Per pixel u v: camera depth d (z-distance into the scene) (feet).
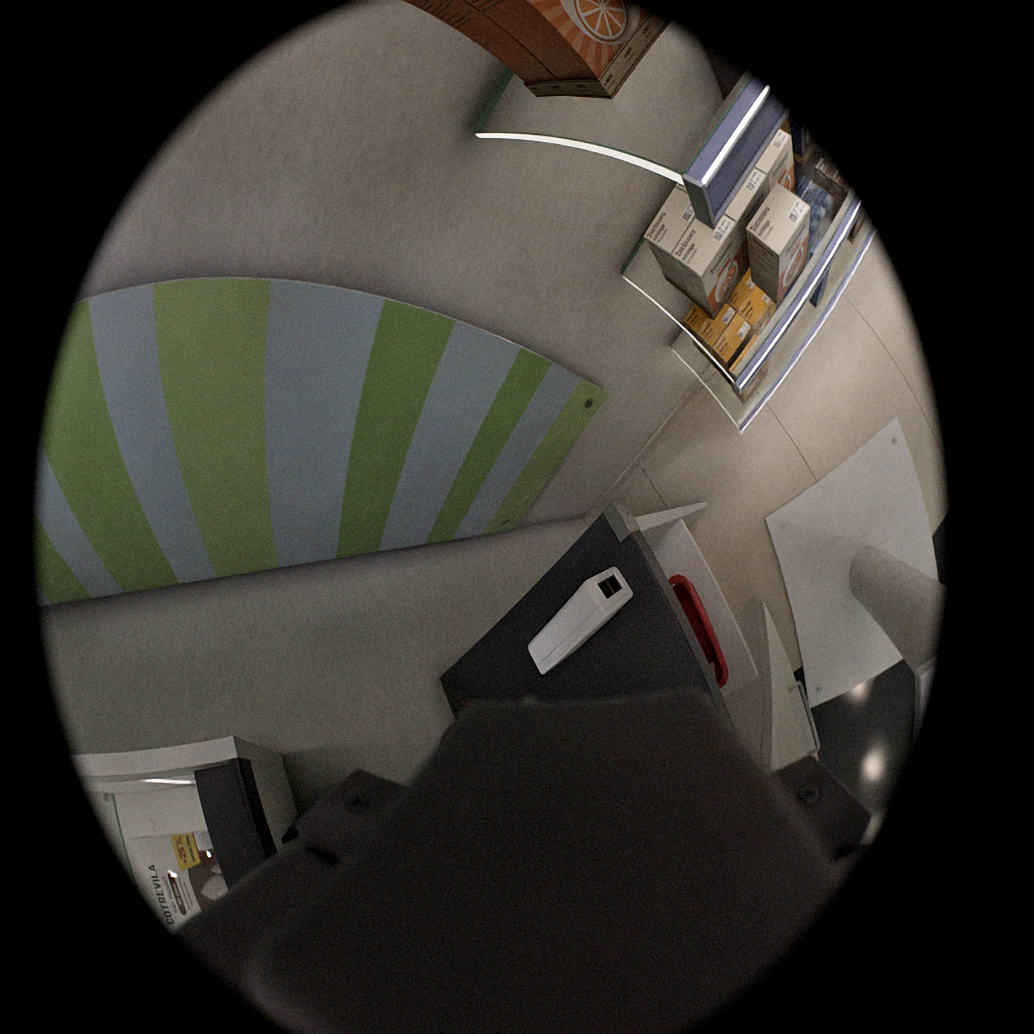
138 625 0.789
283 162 0.354
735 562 2.498
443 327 0.993
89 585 0.506
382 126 0.413
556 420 1.802
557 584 0.963
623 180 0.761
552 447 2.022
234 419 0.760
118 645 0.645
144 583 0.822
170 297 0.353
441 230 0.756
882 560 0.851
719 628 1.449
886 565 0.776
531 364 1.348
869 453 1.100
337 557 1.699
